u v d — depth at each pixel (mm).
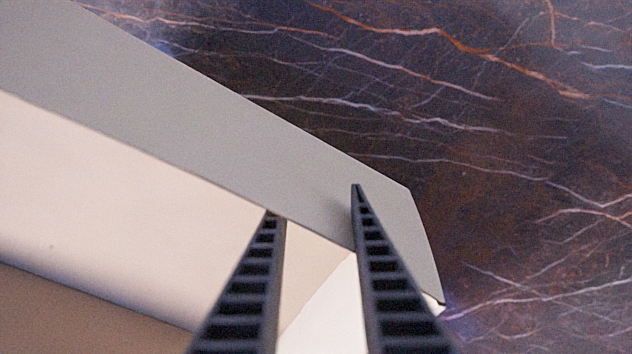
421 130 390
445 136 390
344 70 385
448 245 402
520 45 377
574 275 401
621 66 376
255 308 137
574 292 404
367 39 381
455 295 408
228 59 388
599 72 377
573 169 389
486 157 391
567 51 376
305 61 386
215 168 172
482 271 404
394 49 381
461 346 415
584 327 408
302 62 386
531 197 394
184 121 189
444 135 389
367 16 379
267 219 176
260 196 174
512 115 385
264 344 119
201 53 388
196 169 164
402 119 389
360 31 381
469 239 401
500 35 377
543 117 384
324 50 384
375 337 120
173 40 388
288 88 389
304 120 393
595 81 379
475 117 386
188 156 168
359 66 384
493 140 388
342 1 378
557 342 410
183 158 165
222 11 383
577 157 387
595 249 398
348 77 386
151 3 384
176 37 387
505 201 395
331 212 197
